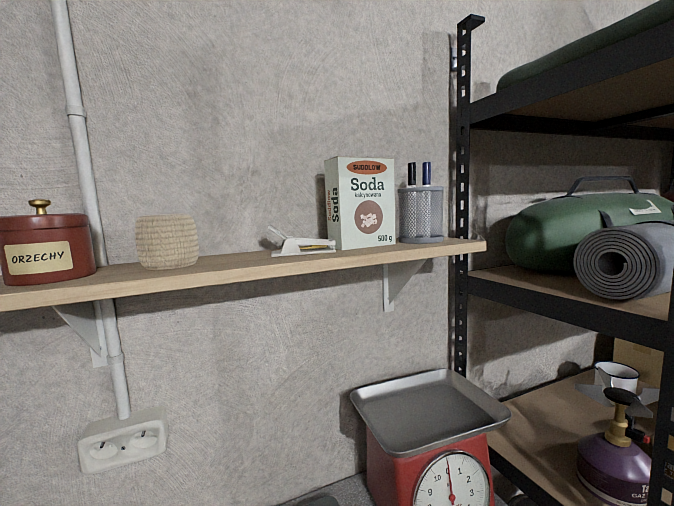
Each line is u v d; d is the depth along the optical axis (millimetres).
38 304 335
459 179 691
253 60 542
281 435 646
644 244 440
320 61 585
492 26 722
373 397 661
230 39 525
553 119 777
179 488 581
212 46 516
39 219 357
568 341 973
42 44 438
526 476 613
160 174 510
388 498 571
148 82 489
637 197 702
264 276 423
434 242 571
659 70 500
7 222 348
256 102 551
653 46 386
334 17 585
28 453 488
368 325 693
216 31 515
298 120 582
